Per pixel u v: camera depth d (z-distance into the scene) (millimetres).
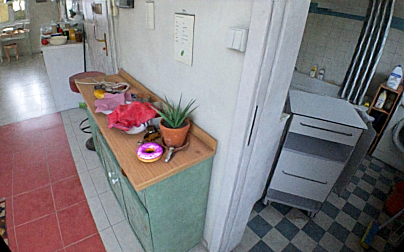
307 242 1328
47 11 5348
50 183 1599
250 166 828
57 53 2369
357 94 2133
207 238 1217
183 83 984
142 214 822
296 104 1279
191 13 805
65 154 1937
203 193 1020
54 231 1239
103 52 1936
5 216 1228
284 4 543
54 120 2464
